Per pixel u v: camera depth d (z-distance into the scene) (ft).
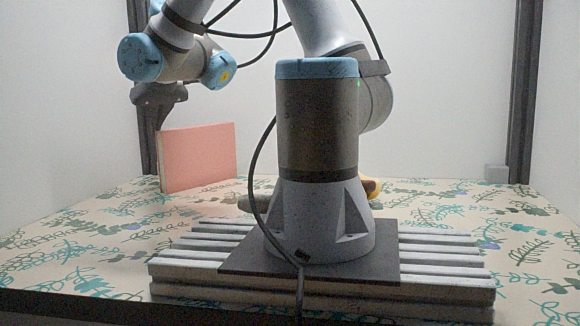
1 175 2.228
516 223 2.231
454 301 1.383
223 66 2.150
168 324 1.552
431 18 2.978
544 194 2.648
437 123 3.112
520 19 2.753
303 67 1.412
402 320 1.396
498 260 1.809
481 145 3.081
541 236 2.050
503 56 2.934
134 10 3.291
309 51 1.853
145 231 2.258
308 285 1.451
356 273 1.395
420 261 1.546
